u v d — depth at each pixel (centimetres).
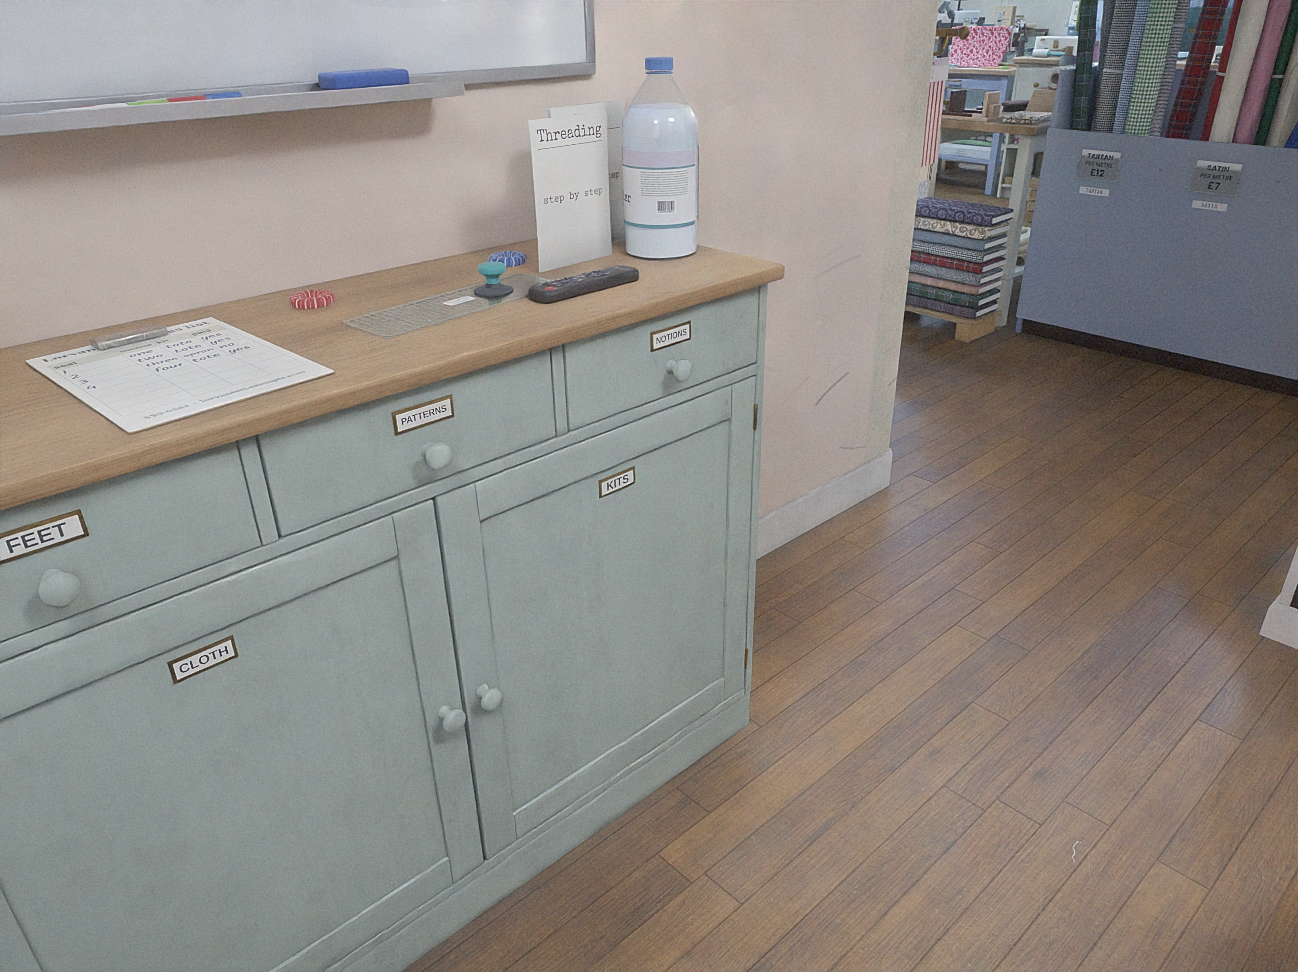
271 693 107.2
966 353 369.1
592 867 153.4
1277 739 177.2
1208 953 138.1
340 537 105.9
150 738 98.8
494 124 147.0
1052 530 247.1
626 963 138.0
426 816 131.0
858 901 146.9
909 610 216.0
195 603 96.7
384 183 137.9
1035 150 369.9
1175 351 345.7
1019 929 142.1
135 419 90.5
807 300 217.4
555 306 123.1
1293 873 150.4
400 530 111.2
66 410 93.8
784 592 223.2
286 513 100.3
